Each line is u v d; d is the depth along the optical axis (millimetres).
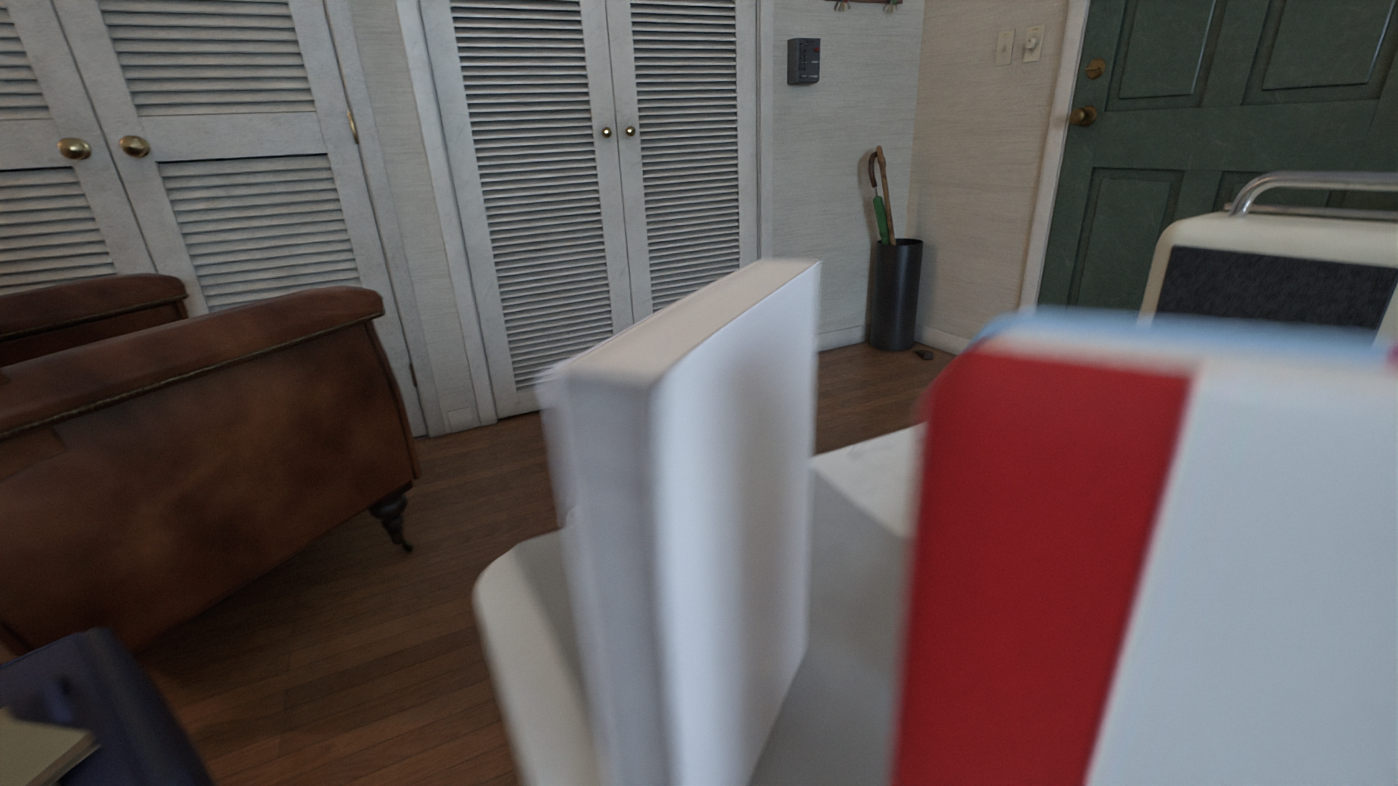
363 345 1455
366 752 1133
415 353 2198
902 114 2778
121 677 656
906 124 2805
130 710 614
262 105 1811
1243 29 1752
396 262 2074
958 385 100
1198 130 1895
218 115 1764
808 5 2416
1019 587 106
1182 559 90
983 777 124
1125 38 2023
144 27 1654
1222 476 84
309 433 1337
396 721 1191
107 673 661
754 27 2353
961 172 2661
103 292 1575
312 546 1726
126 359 1037
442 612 1461
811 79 2457
